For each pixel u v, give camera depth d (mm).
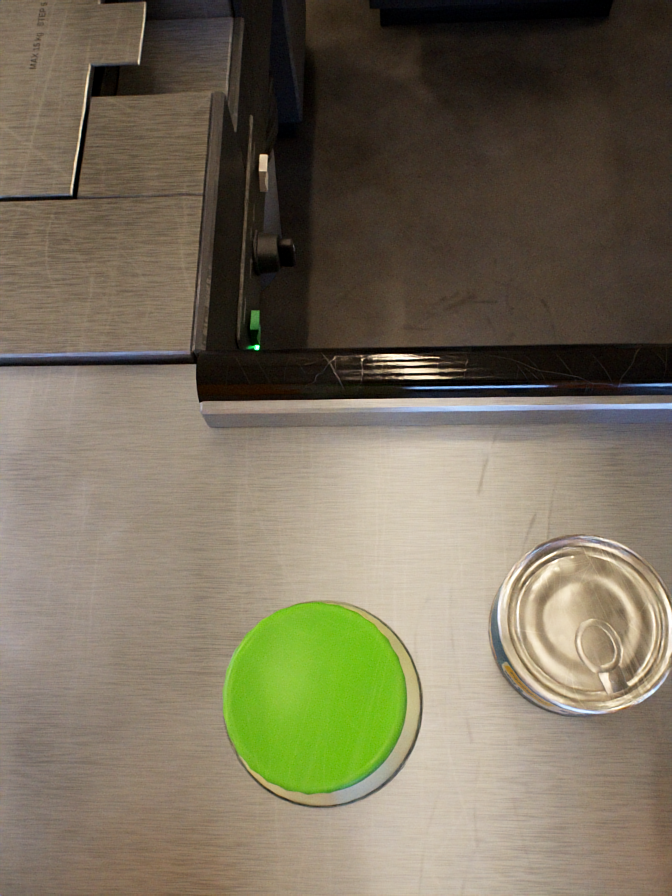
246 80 631
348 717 288
